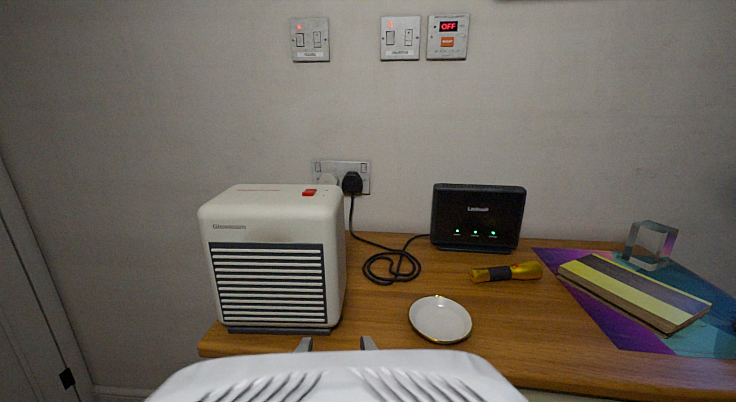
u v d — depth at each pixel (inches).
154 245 34.61
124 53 27.90
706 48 23.04
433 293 21.14
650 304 18.08
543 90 25.06
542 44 24.01
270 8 25.33
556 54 24.13
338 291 16.80
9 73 29.76
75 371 40.88
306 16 25.22
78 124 30.71
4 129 31.79
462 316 18.33
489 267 22.46
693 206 26.79
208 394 2.45
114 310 38.50
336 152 28.72
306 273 15.81
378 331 17.81
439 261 25.14
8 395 33.92
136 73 28.38
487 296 20.79
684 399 14.51
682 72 23.68
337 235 15.87
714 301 20.41
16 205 34.11
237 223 15.07
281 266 15.73
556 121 25.71
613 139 25.70
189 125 29.46
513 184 27.85
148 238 34.38
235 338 17.39
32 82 29.80
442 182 28.53
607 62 23.95
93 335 40.30
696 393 14.42
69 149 31.74
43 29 28.03
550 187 27.57
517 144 26.67
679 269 23.97
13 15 27.92
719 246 27.67
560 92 24.97
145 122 29.86
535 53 24.26
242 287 16.26
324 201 15.66
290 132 28.58
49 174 32.98
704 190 26.27
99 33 27.58
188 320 37.79
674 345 16.92
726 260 28.01
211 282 16.41
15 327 34.54
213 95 28.24
